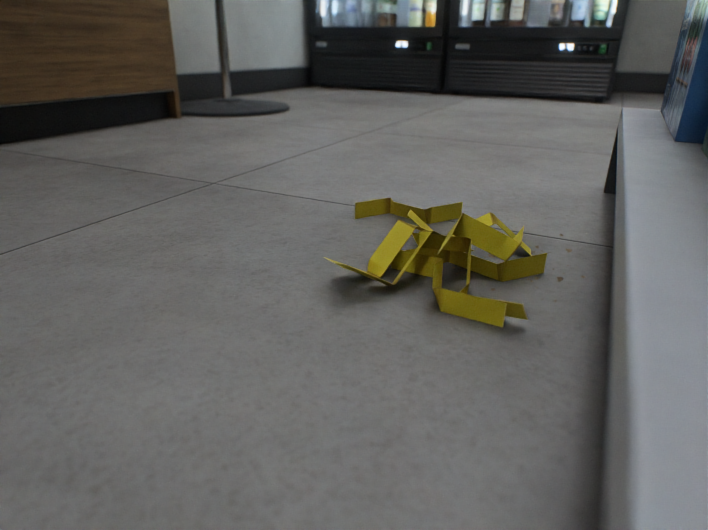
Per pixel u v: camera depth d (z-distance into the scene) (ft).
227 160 3.163
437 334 1.289
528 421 0.994
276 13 7.511
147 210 2.204
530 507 0.808
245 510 0.795
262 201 2.353
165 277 1.579
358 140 3.886
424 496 0.825
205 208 2.242
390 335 1.282
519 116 5.372
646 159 1.269
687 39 1.768
